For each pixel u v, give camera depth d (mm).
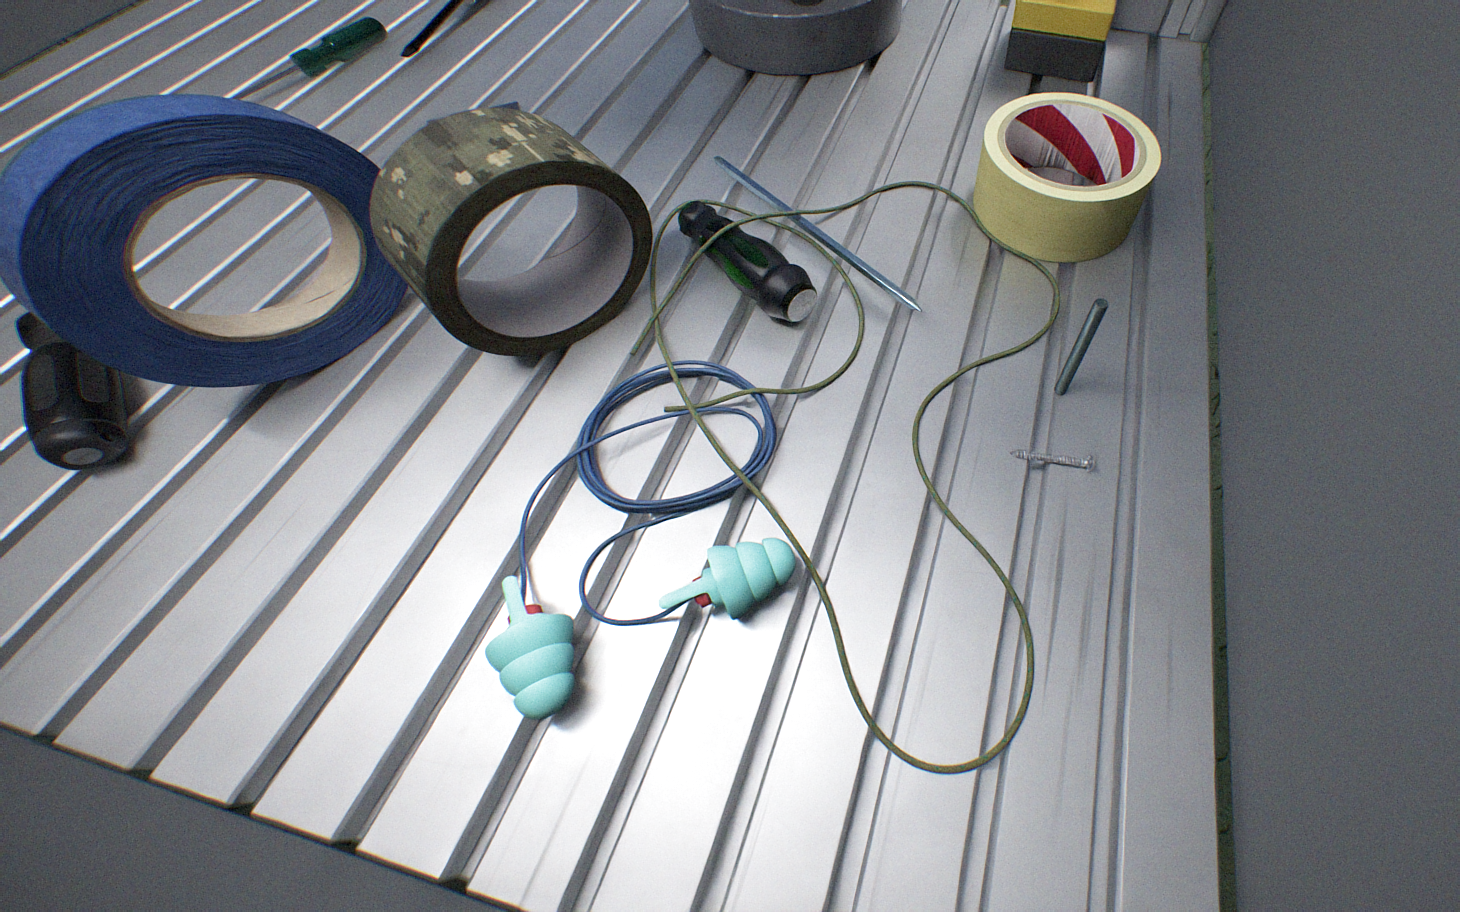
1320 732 192
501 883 216
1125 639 265
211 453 311
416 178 264
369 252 322
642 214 322
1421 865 149
